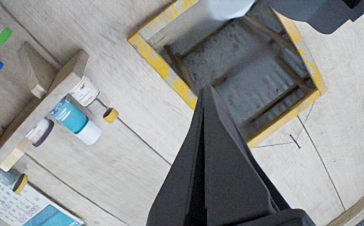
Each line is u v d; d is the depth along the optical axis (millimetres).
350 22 610
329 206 986
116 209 795
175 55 568
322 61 655
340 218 1035
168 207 105
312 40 623
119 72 596
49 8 502
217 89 620
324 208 984
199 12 531
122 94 622
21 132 488
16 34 512
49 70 535
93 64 578
